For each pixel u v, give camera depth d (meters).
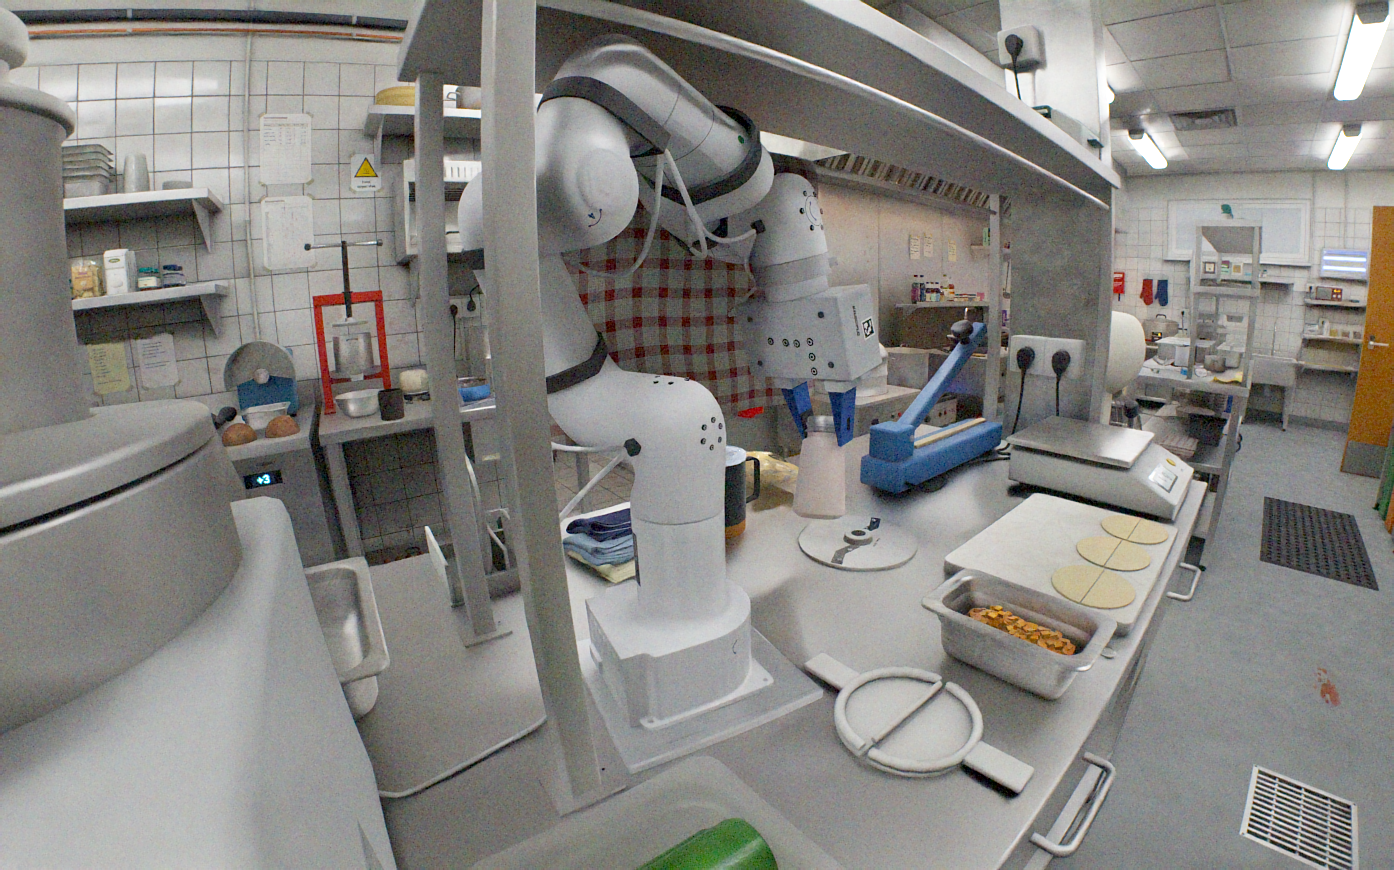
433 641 0.547
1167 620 1.759
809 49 0.450
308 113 1.798
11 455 0.115
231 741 0.110
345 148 1.923
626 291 0.604
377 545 2.258
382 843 0.248
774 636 0.569
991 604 0.527
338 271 2.004
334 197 1.938
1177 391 5.405
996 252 1.165
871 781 0.366
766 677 0.480
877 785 0.362
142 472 0.140
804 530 0.819
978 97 0.545
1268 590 1.797
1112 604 0.523
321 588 0.564
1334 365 3.921
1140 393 5.502
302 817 0.129
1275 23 1.748
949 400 3.807
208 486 0.181
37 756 0.082
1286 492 2.758
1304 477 2.961
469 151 2.250
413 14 0.359
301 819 0.128
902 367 3.717
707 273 0.671
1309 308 4.073
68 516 0.111
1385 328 2.598
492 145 0.262
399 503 2.304
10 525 0.097
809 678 0.482
